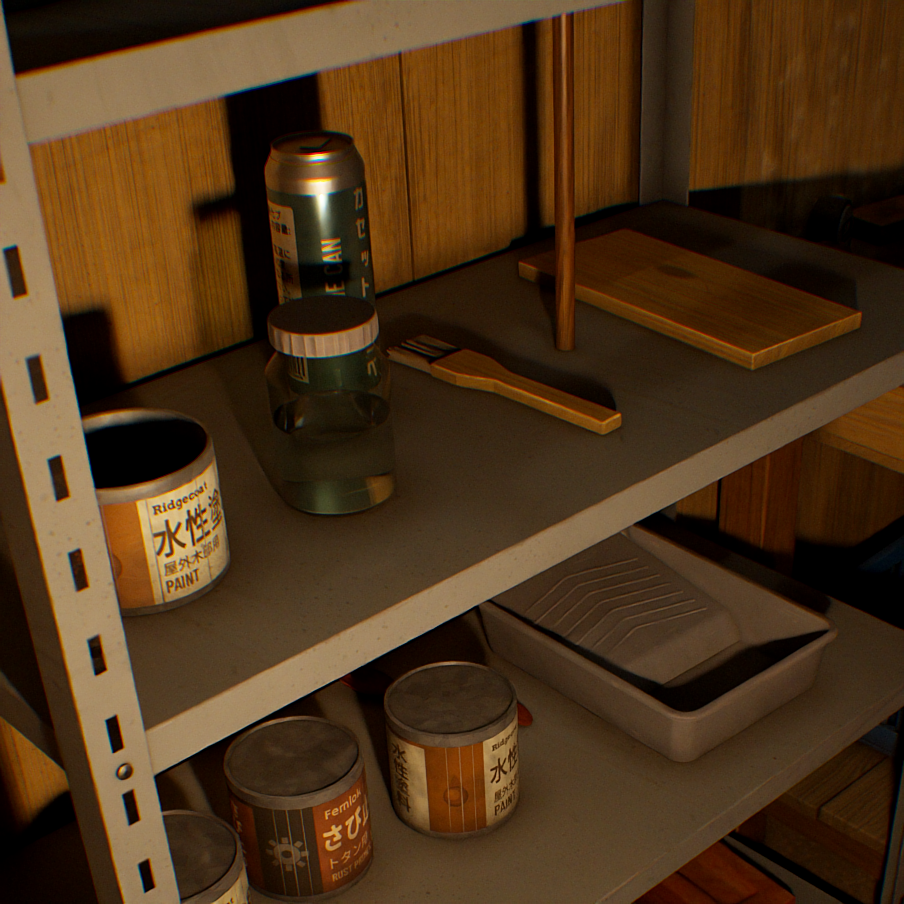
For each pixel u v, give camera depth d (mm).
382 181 1283
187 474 885
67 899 1249
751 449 1108
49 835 1315
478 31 774
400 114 1265
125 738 810
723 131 1558
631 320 1258
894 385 1211
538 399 1121
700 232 1434
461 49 1279
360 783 1213
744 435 1095
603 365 1191
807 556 2042
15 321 663
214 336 1234
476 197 1364
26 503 710
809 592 1594
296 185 1003
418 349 1202
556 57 1080
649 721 1363
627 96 1440
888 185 1808
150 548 892
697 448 1072
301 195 1006
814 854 2045
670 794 1336
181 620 912
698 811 1317
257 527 999
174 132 1128
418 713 1260
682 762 1372
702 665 1487
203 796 1352
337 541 981
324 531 992
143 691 854
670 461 1057
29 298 663
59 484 715
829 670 1480
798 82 1608
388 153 1274
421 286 1338
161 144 1125
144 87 660
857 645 1513
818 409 1148
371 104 1241
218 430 1118
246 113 1164
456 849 1286
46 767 1303
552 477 1043
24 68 627
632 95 1444
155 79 662
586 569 1546
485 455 1072
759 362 1176
